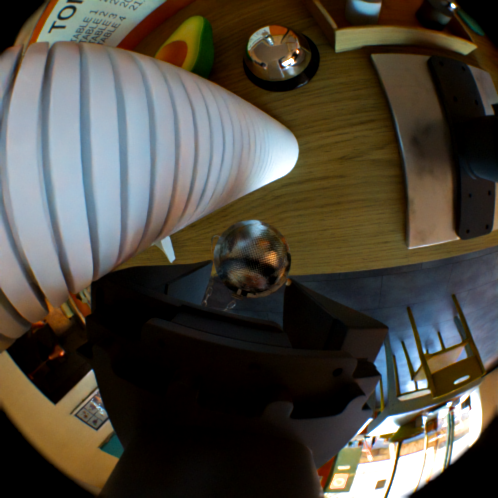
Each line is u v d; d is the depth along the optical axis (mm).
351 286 1152
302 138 177
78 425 542
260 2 117
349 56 122
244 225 119
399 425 539
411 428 428
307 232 212
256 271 96
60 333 1565
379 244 183
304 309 87
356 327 52
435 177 125
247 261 95
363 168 165
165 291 59
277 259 99
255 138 72
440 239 140
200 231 269
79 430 504
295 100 164
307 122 169
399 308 1055
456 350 521
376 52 107
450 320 873
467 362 346
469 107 67
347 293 1180
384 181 160
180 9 144
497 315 547
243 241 98
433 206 135
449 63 57
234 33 148
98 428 722
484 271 639
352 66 126
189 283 82
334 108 153
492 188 80
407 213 154
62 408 519
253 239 97
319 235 208
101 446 564
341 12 93
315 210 200
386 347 1009
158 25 165
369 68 120
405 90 107
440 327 931
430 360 621
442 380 396
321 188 189
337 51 122
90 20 70
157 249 325
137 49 191
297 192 200
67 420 469
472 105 63
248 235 99
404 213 161
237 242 100
